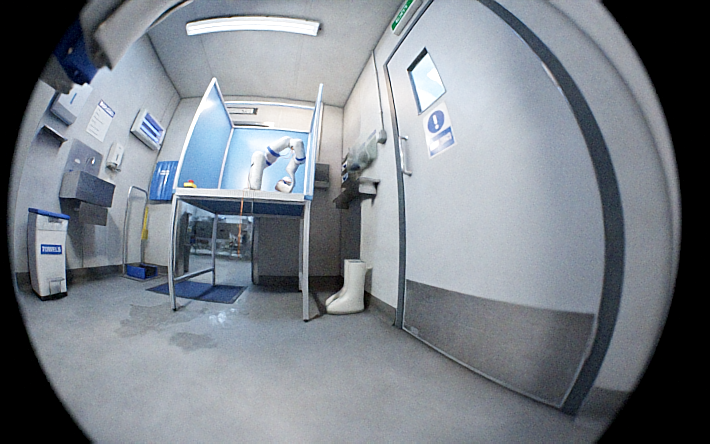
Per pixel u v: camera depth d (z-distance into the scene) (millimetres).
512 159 396
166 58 889
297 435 231
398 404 349
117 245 902
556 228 264
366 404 363
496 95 403
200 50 1028
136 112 887
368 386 450
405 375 491
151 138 1180
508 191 421
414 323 804
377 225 1299
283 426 254
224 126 1470
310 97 2193
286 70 1661
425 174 829
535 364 215
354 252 1715
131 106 778
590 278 145
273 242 1927
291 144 1204
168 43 719
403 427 254
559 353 160
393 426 264
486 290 470
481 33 350
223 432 173
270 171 1792
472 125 536
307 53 1441
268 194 994
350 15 980
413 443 193
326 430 259
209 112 1095
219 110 1263
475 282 520
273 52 1362
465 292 555
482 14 291
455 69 552
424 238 821
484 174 510
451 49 535
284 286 1859
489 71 396
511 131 383
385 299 1105
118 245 917
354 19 1025
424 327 729
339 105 2385
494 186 472
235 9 713
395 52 1020
